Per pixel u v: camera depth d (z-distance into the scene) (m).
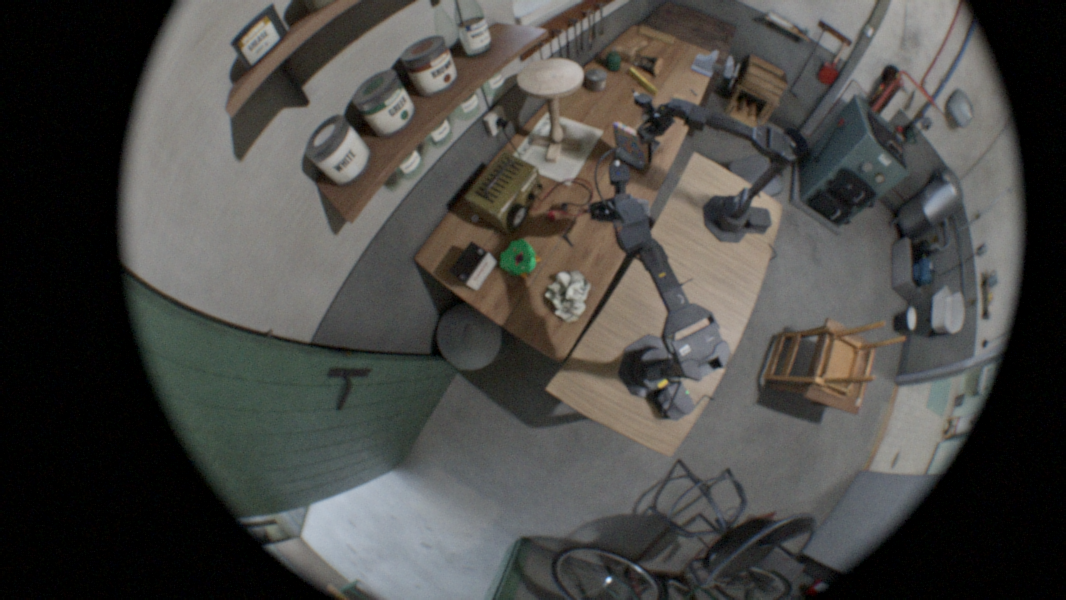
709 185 1.063
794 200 1.910
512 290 0.873
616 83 1.321
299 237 0.465
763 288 1.672
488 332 1.216
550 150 1.079
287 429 0.338
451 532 0.895
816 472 0.895
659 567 0.712
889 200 1.836
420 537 0.814
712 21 1.828
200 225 0.184
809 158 1.918
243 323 0.313
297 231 0.456
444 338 1.200
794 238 1.829
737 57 2.097
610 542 0.902
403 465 1.145
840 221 1.675
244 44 0.128
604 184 1.043
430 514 0.960
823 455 0.961
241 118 0.230
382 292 0.835
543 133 1.163
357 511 0.812
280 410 0.328
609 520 1.006
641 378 0.690
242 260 0.310
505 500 1.088
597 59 1.431
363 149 0.448
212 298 0.219
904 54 0.713
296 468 0.323
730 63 1.255
